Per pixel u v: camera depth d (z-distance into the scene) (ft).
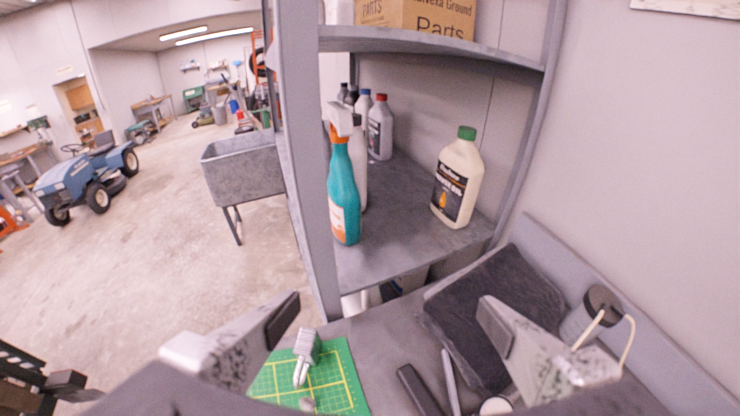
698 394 0.384
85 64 7.438
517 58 0.867
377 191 2.137
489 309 0.270
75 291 3.375
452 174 1.556
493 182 1.764
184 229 5.879
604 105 0.827
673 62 0.456
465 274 1.245
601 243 1.003
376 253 1.530
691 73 0.408
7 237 4.141
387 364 0.999
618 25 0.602
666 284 0.641
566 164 1.147
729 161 0.356
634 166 0.759
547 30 0.927
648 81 0.583
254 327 0.203
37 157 7.705
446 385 0.897
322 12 1.489
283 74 0.565
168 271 4.565
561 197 1.228
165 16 8.847
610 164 0.883
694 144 0.472
